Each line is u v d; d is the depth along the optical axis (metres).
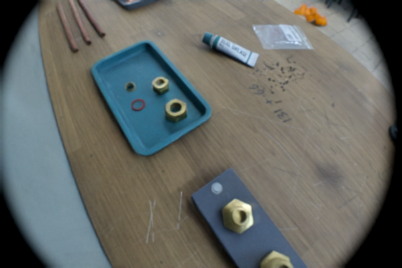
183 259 0.199
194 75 0.327
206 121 0.283
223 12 0.424
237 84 0.318
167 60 0.314
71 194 0.217
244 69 0.335
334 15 2.036
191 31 0.387
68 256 0.144
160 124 0.276
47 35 0.397
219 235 0.193
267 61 0.346
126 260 0.197
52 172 0.203
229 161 0.254
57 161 0.229
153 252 0.202
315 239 0.206
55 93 0.310
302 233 0.210
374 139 0.269
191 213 0.223
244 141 0.268
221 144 0.266
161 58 0.325
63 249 0.144
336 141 0.268
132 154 0.258
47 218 0.149
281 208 0.225
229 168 0.229
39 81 0.300
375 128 0.279
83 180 0.240
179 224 0.217
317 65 0.345
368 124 0.283
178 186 0.238
